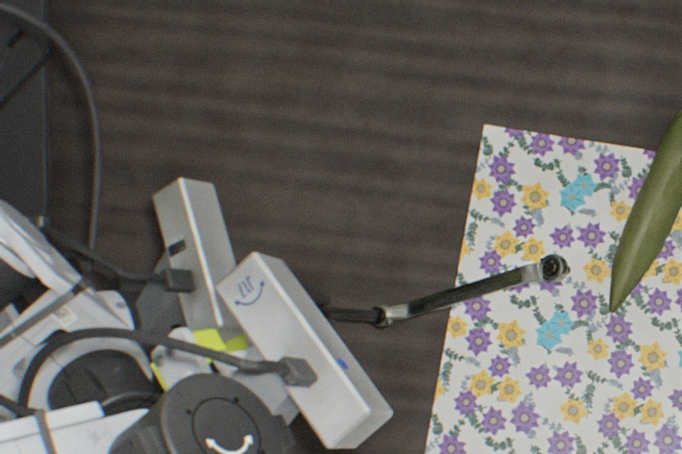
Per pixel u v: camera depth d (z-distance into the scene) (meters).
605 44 1.035
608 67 1.033
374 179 1.015
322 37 1.032
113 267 0.667
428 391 0.990
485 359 0.994
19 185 0.962
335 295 1.000
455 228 1.010
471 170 1.017
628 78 1.031
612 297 0.985
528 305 1.001
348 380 0.538
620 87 1.030
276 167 1.015
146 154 1.015
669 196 0.980
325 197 1.012
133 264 1.001
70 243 0.676
